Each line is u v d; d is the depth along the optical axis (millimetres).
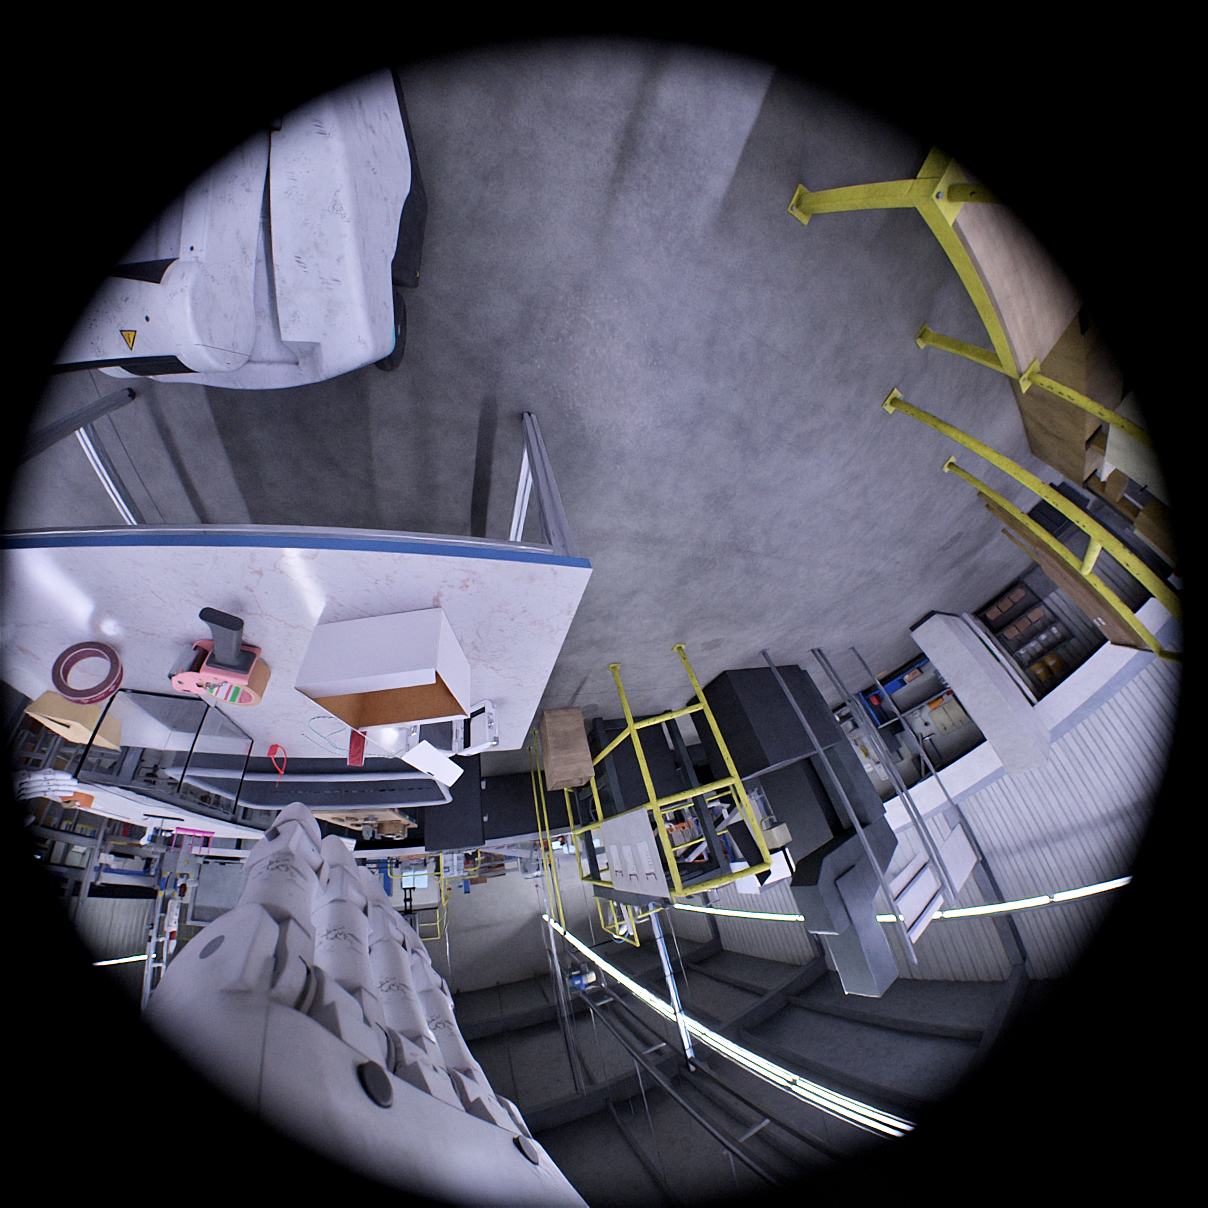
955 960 3249
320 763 882
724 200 480
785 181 431
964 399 964
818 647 3000
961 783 3448
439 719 452
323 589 334
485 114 296
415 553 333
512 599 425
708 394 914
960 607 3434
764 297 681
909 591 2493
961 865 1715
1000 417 1041
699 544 1474
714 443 1064
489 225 483
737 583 1793
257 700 388
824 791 2863
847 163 369
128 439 504
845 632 2868
